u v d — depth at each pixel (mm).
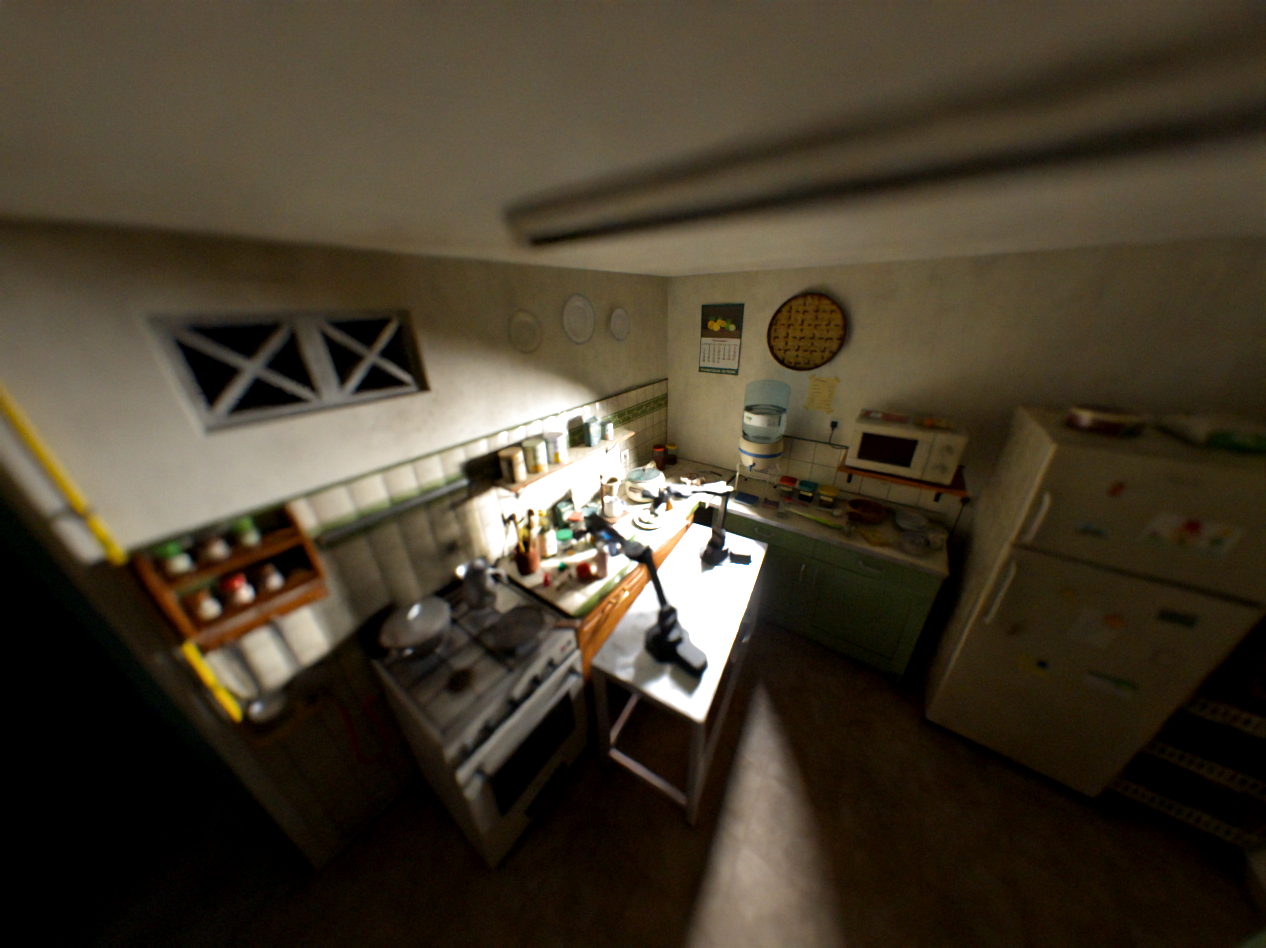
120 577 894
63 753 1867
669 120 388
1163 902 1338
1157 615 1254
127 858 1501
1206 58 265
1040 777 1680
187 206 659
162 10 234
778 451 2283
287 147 432
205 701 1075
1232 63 260
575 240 658
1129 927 1287
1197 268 1355
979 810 1589
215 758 1198
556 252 1311
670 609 1492
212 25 247
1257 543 1081
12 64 281
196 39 259
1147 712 1356
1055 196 715
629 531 2055
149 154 443
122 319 824
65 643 2497
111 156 446
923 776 1706
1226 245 1306
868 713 1971
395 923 1328
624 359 2356
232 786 1295
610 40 269
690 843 1510
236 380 1010
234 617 1019
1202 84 277
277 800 1283
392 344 1896
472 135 412
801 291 2120
